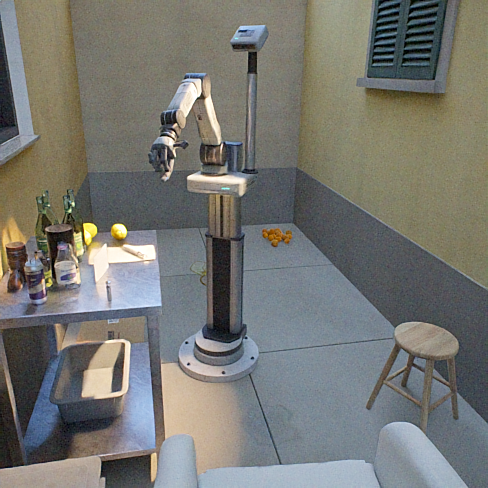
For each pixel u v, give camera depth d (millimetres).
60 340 2774
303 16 4367
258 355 2725
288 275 3801
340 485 1384
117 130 4386
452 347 2050
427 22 2521
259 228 4922
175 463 1152
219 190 2147
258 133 4685
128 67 4208
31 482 1353
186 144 1572
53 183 2842
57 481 1358
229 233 2445
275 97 4589
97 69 4160
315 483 1389
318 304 3336
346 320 3128
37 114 2530
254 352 2673
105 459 1761
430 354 1996
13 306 1526
